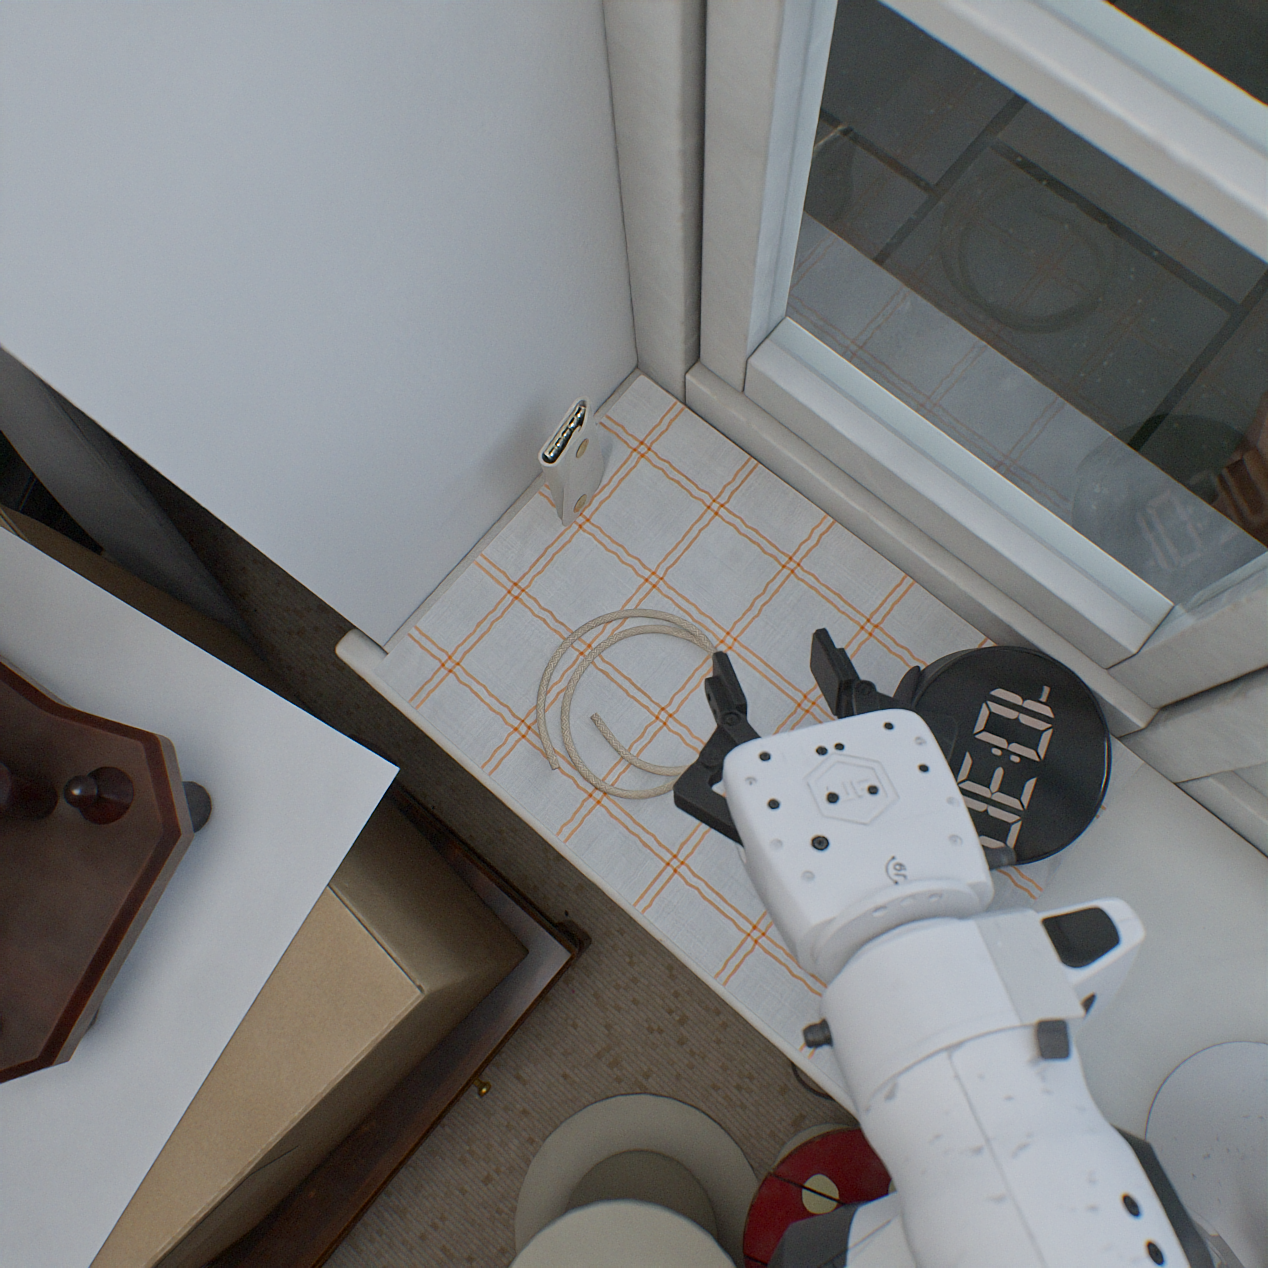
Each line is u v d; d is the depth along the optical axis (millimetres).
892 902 461
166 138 387
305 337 528
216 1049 759
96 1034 764
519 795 838
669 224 671
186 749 804
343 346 558
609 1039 1641
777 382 783
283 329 511
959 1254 377
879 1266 448
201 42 372
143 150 383
